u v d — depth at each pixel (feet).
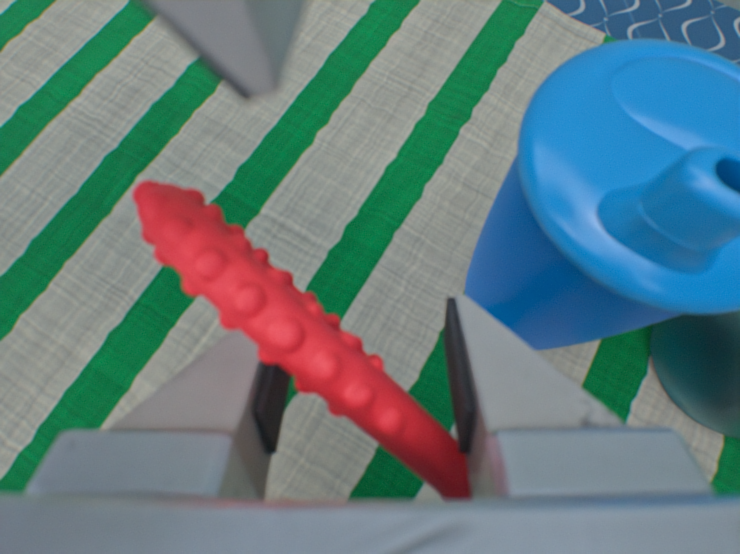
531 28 0.905
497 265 0.502
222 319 0.249
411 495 0.643
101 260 0.754
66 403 0.680
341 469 0.653
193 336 0.714
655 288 0.322
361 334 0.710
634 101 0.356
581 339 0.517
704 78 0.358
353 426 0.672
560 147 0.346
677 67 0.363
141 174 0.803
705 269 0.311
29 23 0.921
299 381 0.262
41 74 0.877
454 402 0.300
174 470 0.204
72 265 0.751
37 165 0.807
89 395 0.684
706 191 0.247
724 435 0.668
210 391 0.259
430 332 0.715
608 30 0.925
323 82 0.872
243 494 0.233
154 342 0.711
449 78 0.875
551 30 0.911
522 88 0.868
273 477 0.646
